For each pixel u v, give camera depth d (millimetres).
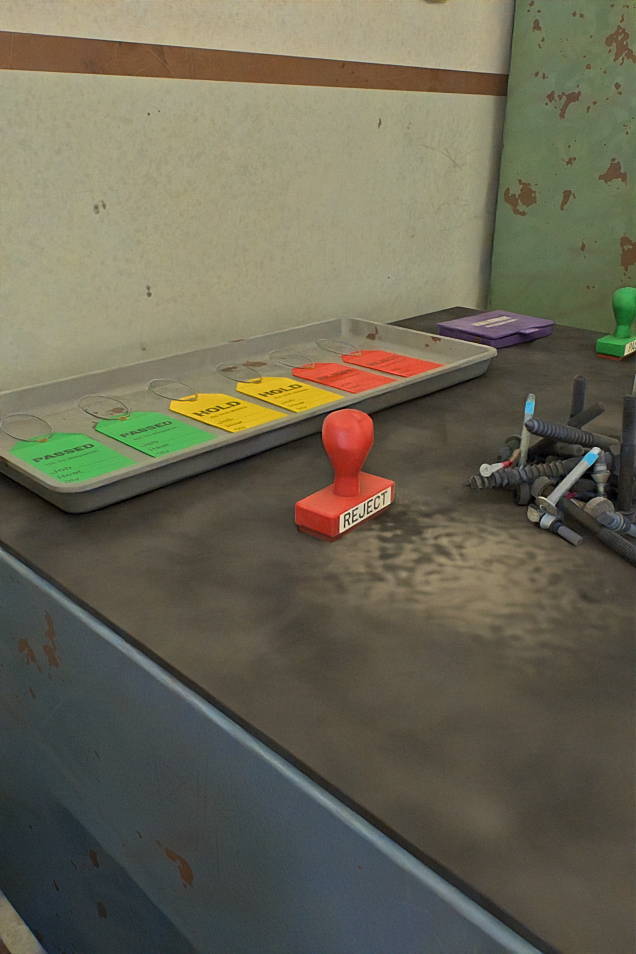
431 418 637
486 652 354
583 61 913
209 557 430
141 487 493
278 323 852
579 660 349
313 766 290
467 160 1002
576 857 255
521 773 288
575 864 253
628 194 919
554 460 518
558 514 466
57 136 626
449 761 293
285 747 299
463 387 714
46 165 626
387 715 316
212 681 334
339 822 279
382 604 389
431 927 259
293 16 752
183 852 381
